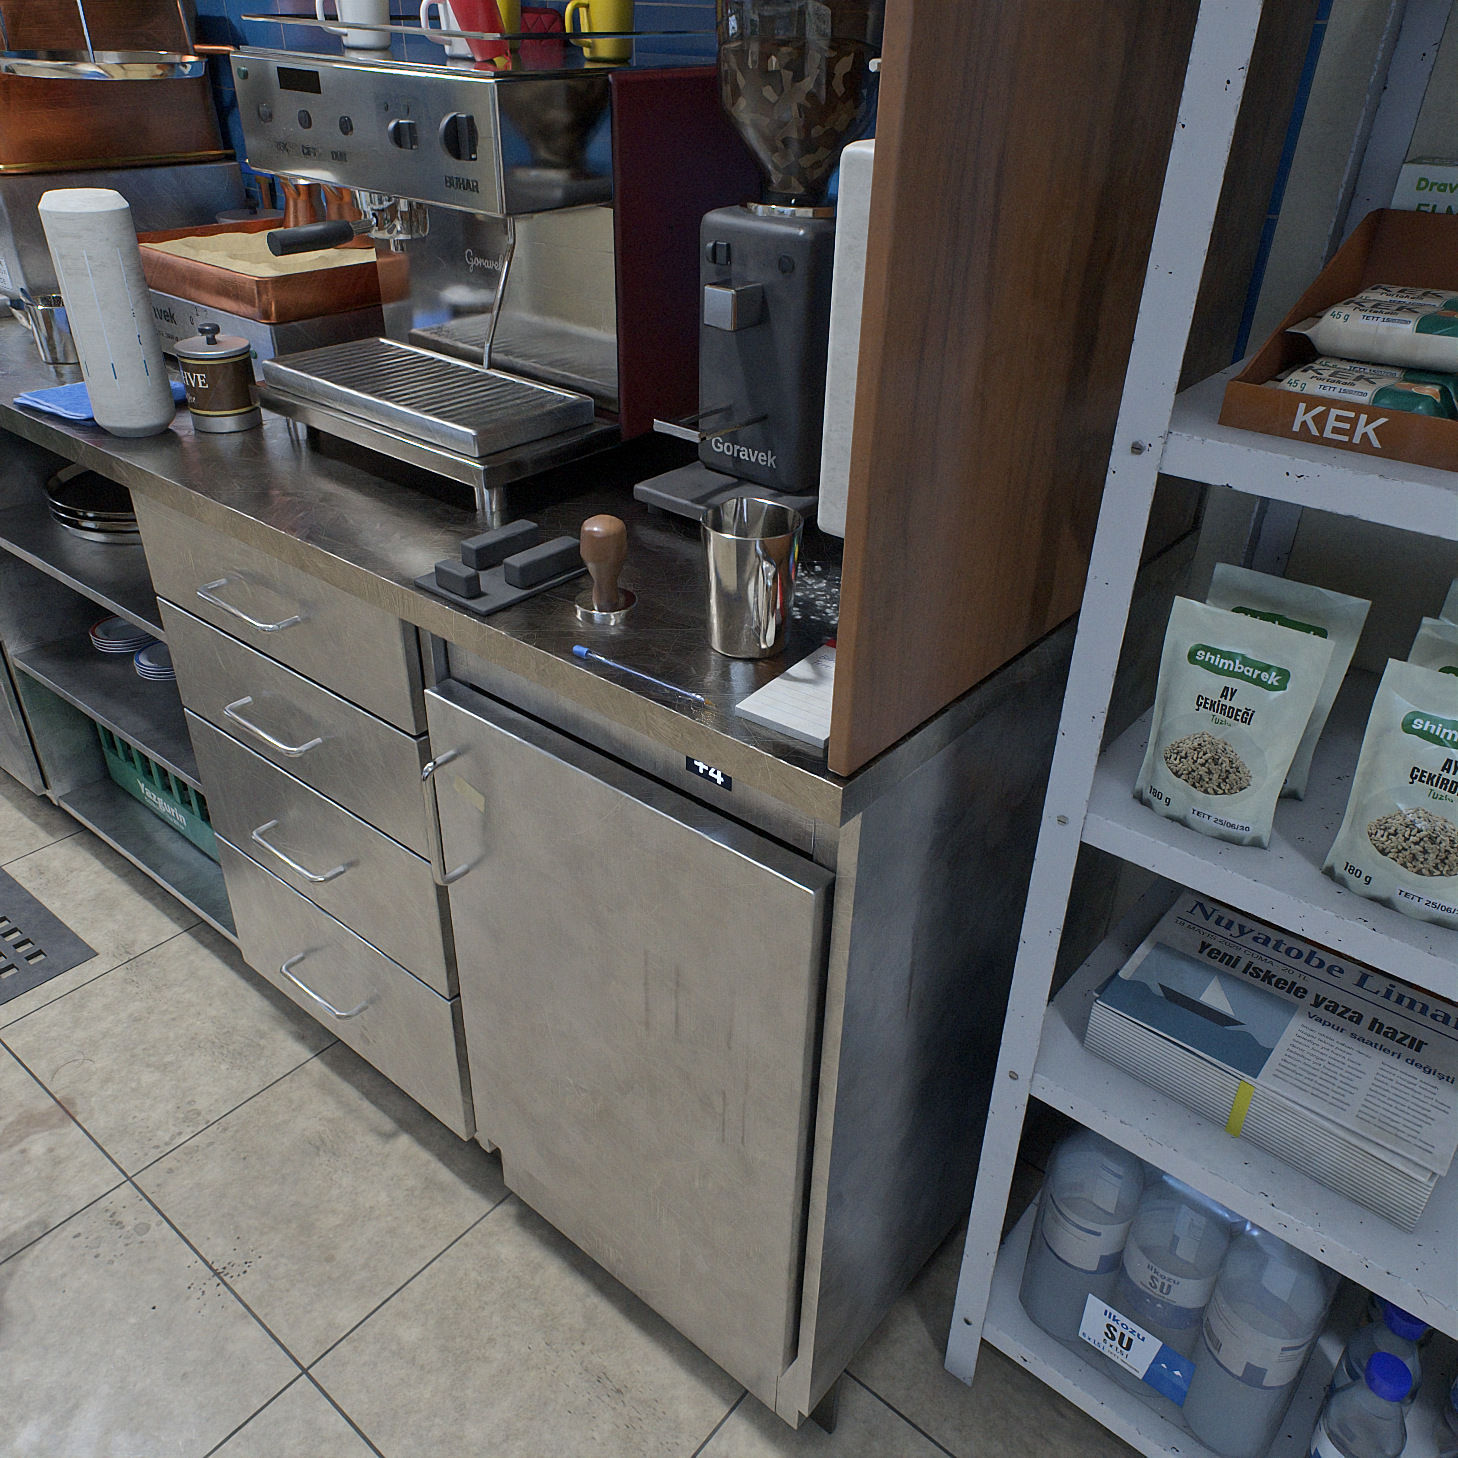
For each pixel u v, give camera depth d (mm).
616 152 1215
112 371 1400
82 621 2094
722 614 991
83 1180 1627
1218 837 972
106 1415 1370
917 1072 1178
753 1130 1101
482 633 1060
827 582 1142
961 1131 1361
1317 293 913
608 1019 1192
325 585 1229
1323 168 1090
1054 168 784
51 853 2221
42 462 1959
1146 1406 1274
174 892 1962
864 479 745
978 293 764
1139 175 883
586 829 1090
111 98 1898
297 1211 1589
